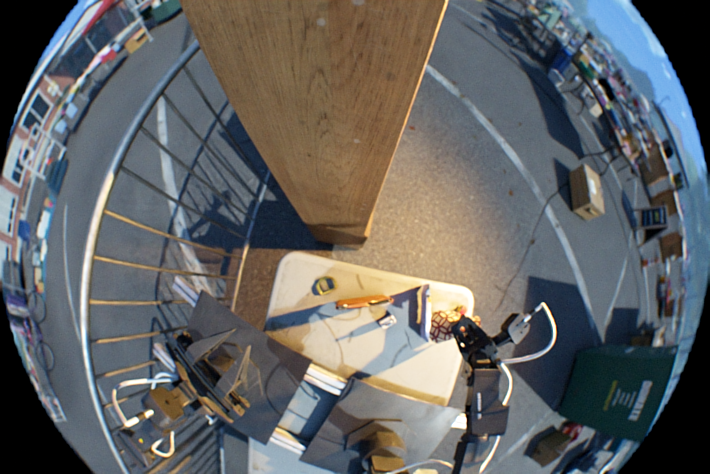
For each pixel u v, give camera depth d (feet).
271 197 4.712
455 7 8.341
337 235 3.526
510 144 5.430
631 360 1.490
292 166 1.521
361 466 1.354
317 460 1.381
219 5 0.368
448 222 4.732
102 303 0.945
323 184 1.724
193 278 4.195
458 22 7.536
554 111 6.253
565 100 6.735
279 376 1.618
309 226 3.349
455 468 0.530
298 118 0.989
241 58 0.628
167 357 1.560
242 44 0.559
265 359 1.649
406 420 1.542
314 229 3.480
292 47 0.583
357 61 0.619
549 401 3.545
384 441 1.324
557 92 6.805
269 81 0.757
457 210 4.810
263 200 4.689
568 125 6.157
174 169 4.827
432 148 5.179
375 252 4.517
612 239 4.942
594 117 6.975
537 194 5.073
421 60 0.556
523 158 5.344
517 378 3.841
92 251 0.849
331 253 4.478
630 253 4.868
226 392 0.659
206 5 0.352
